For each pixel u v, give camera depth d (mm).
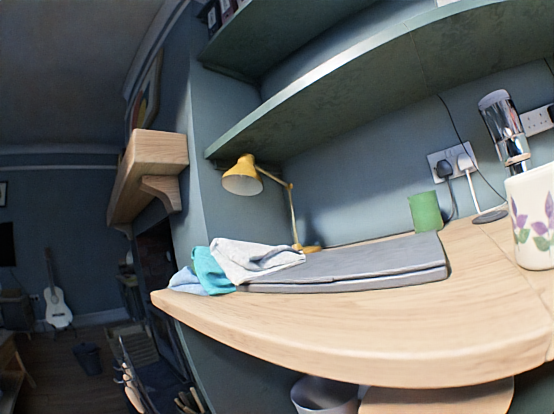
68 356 933
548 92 181
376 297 197
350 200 710
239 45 717
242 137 582
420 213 441
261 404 496
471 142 427
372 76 386
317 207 801
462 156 428
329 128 632
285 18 614
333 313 190
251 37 687
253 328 193
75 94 1390
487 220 290
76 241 2012
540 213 73
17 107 969
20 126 1210
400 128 577
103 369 904
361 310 178
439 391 200
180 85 763
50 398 337
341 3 547
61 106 1413
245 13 563
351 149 699
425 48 284
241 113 856
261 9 557
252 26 631
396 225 603
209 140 706
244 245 458
